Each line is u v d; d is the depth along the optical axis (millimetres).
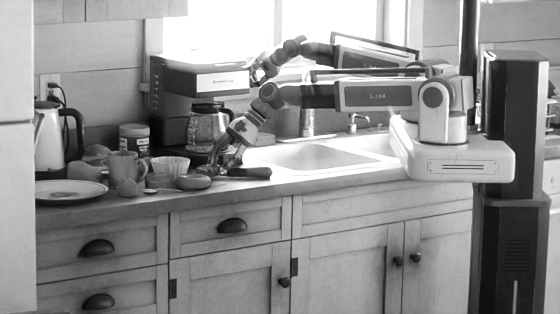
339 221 4476
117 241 4007
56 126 4235
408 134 4032
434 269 4770
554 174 5023
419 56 4249
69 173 4198
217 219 4202
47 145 4214
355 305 4582
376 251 4600
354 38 4370
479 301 4095
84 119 4574
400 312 4696
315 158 4932
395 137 4158
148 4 4269
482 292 4084
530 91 3974
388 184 4575
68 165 4199
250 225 4279
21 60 3555
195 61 4425
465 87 3860
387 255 4620
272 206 4307
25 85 3573
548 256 5082
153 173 4204
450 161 3813
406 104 3918
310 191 4340
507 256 4033
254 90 4939
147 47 4651
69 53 4503
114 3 4198
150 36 4652
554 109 5316
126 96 4655
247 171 4321
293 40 4468
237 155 4095
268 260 4330
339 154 4840
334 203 4462
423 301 4763
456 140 3879
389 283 4645
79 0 4126
